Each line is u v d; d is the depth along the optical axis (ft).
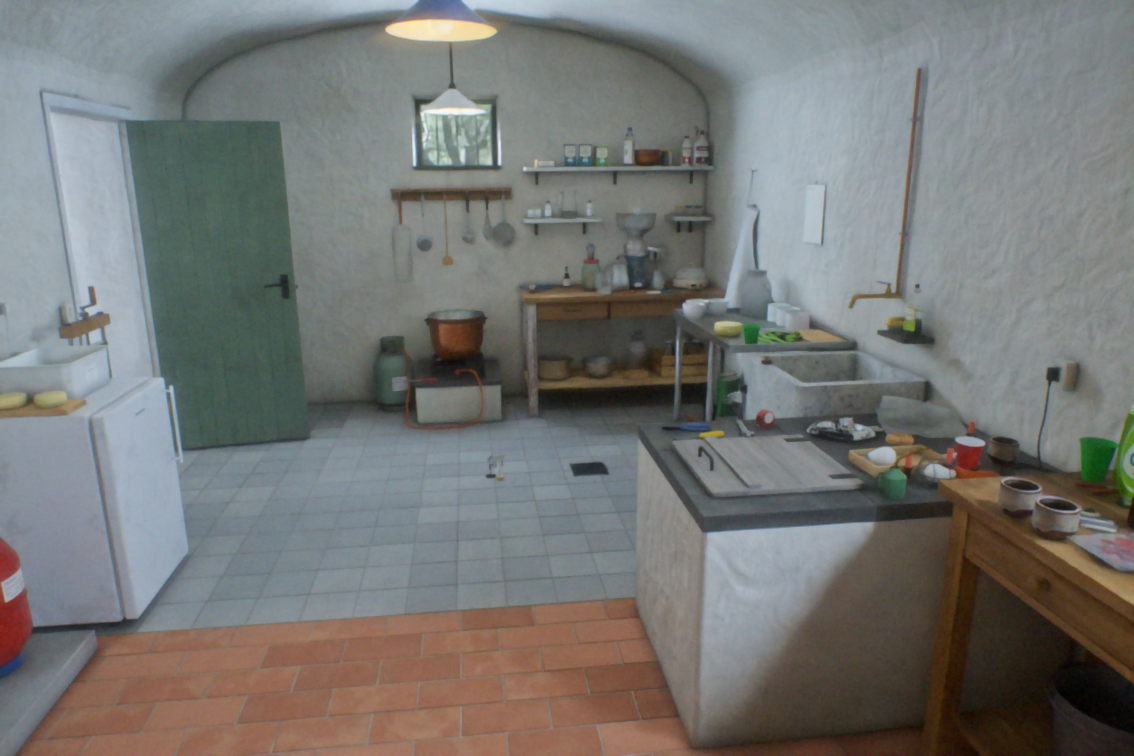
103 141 14.246
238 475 14.207
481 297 18.597
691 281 17.709
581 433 16.409
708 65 16.121
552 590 10.137
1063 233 7.486
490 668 8.523
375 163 17.541
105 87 13.098
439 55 17.137
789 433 8.794
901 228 10.307
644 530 9.024
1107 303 6.996
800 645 7.110
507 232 17.917
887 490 6.961
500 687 8.198
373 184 17.649
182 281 14.805
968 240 8.929
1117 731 5.482
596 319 17.224
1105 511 5.826
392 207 17.826
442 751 7.276
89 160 14.297
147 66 14.203
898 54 10.151
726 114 17.005
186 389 15.296
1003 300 8.378
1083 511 5.756
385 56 17.003
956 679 6.654
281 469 14.492
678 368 14.668
